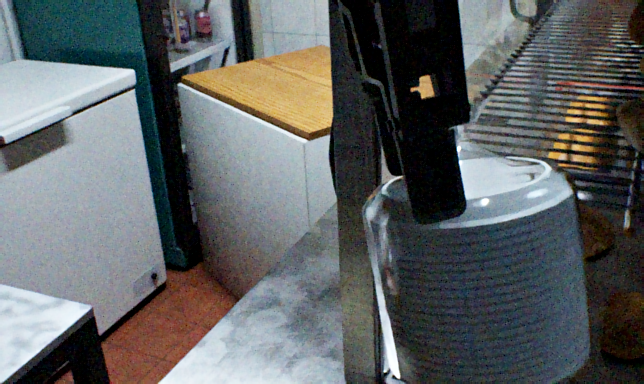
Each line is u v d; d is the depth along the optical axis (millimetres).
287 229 2041
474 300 287
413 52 219
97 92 2106
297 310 862
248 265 2351
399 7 210
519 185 292
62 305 947
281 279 929
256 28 2892
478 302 287
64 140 2019
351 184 499
